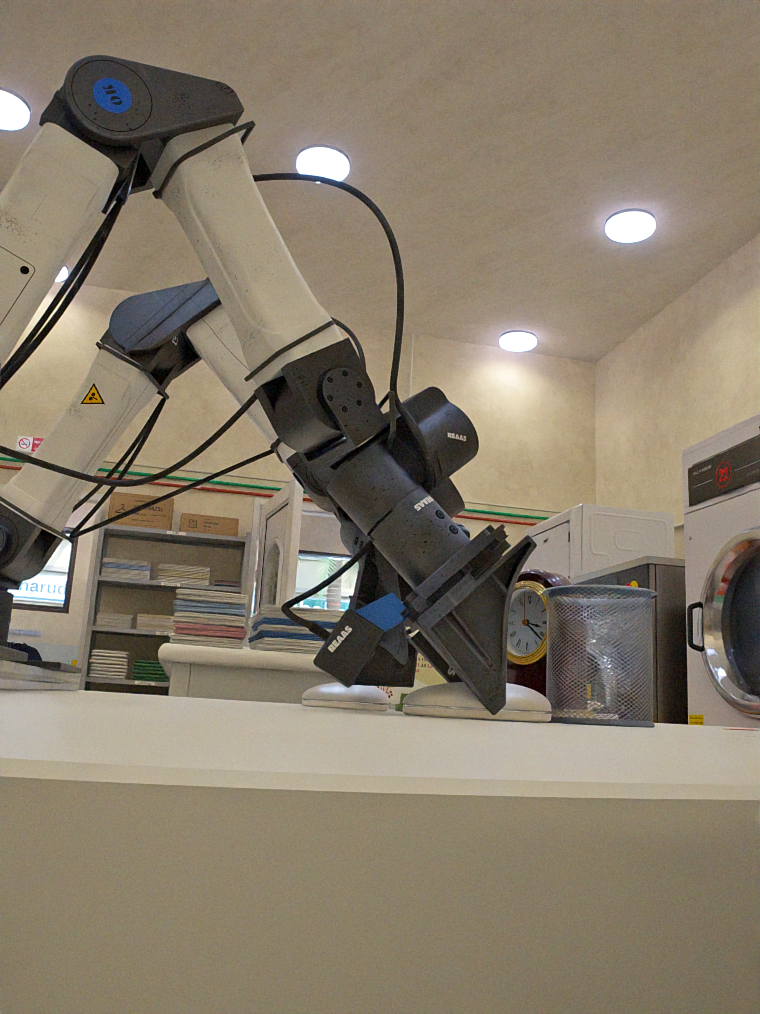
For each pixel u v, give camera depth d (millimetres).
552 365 7295
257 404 853
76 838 75
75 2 3728
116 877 75
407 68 4060
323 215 5377
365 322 6878
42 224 532
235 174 604
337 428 601
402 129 4512
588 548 4647
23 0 3721
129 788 77
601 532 4687
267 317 597
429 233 5518
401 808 83
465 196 5087
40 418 6178
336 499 638
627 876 87
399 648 686
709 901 89
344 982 78
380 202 5201
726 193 4875
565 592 633
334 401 597
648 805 89
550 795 87
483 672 580
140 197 5269
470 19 3732
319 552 10326
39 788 75
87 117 536
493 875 84
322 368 604
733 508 3215
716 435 3373
